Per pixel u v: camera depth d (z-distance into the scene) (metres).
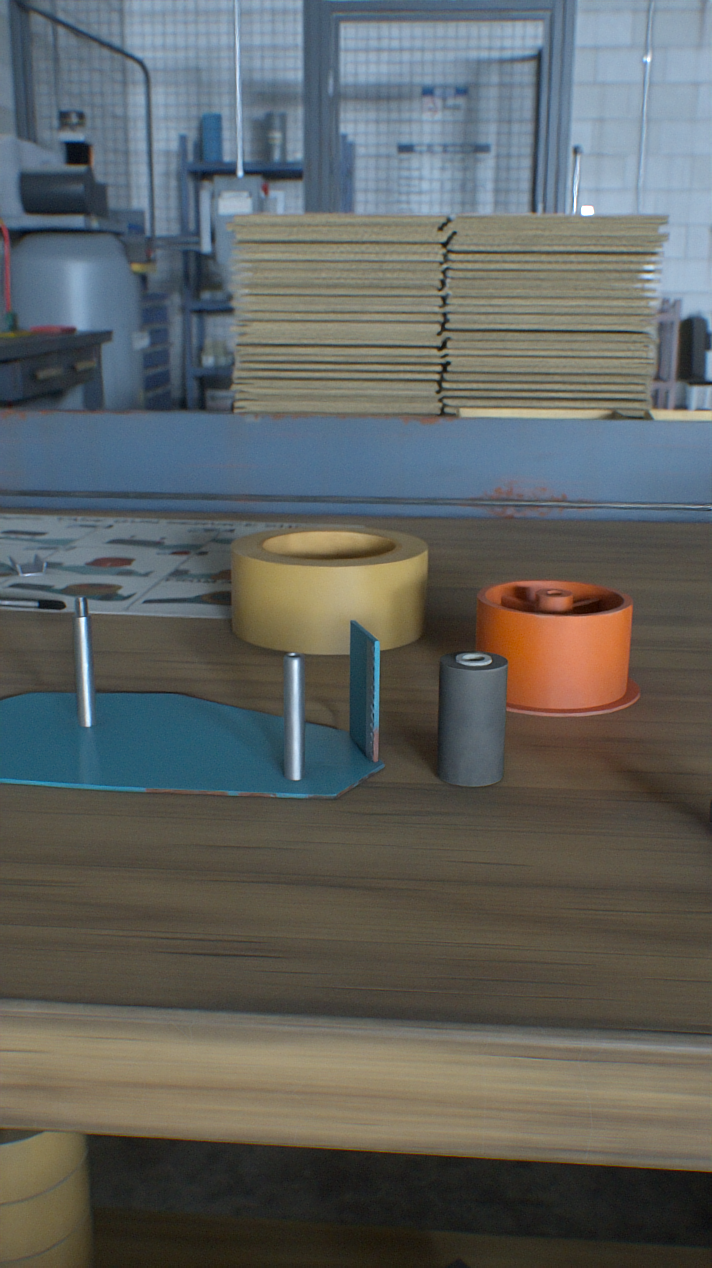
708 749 0.539
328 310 1.358
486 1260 1.134
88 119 7.061
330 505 1.163
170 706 0.582
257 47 7.673
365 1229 1.170
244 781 0.496
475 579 0.843
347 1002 0.348
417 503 1.157
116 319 5.554
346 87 7.693
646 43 7.489
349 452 1.148
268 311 1.420
